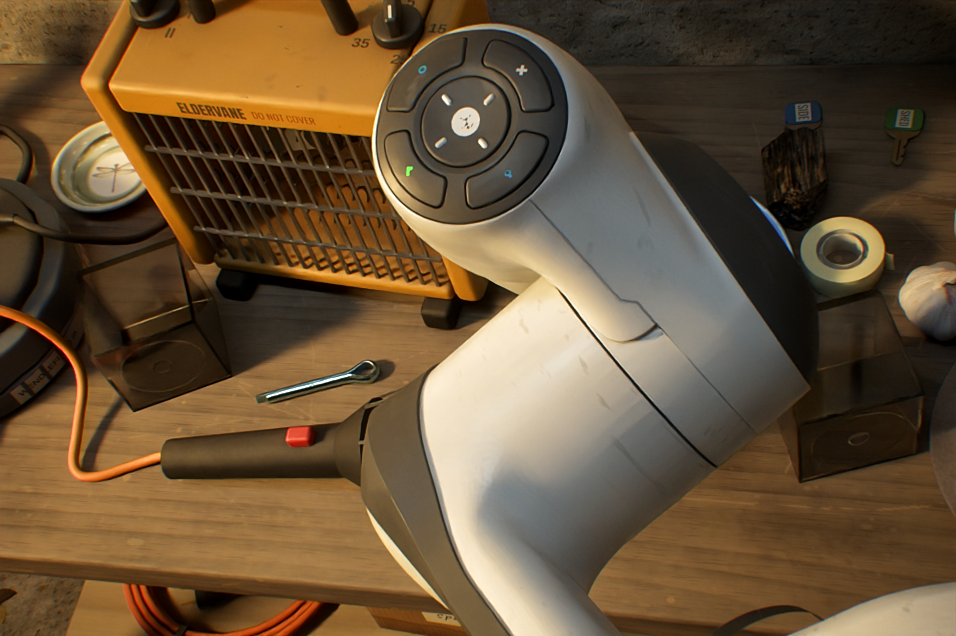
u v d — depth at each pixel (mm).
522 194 464
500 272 525
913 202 1011
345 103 859
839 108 1070
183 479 1004
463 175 469
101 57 923
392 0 863
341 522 960
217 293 1090
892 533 881
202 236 1049
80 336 1082
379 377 1019
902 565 869
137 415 1042
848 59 1092
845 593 866
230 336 1065
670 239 479
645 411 485
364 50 880
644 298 478
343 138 951
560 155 463
